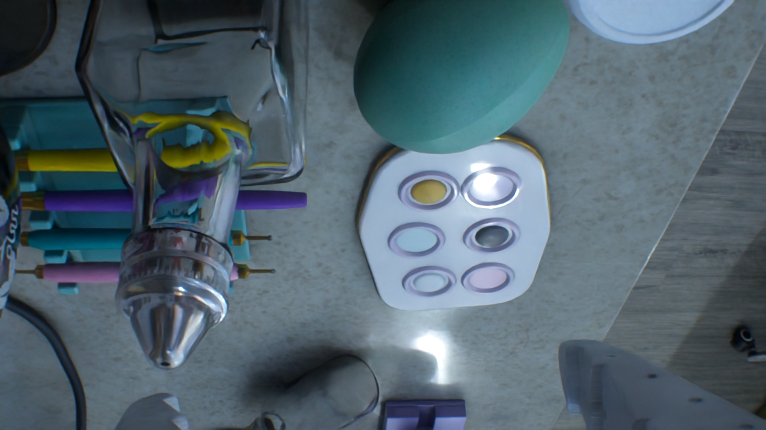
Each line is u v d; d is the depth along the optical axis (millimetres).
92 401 561
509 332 508
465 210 405
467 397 572
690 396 108
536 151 380
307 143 376
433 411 574
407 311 485
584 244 442
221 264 211
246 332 497
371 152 382
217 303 209
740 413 101
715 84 355
